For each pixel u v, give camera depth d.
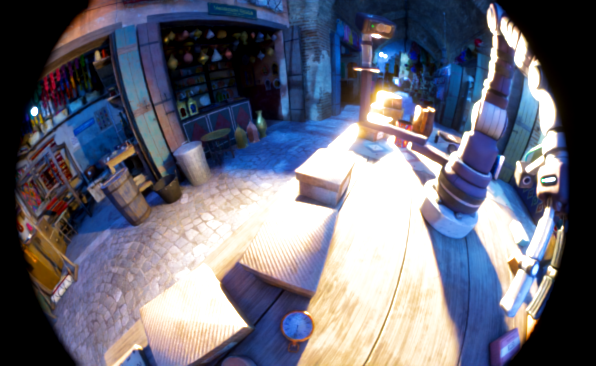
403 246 0.253
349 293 0.207
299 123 3.657
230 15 1.486
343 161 0.379
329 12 2.154
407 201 0.344
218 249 0.289
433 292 0.169
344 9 2.738
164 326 0.113
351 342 0.147
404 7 2.738
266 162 2.192
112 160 1.212
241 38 2.286
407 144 0.570
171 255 1.087
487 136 0.141
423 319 0.142
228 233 1.271
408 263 0.224
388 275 0.217
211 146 2.528
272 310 0.197
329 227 0.230
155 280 0.879
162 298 0.143
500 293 0.095
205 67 3.010
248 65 3.477
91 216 1.527
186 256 1.086
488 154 0.143
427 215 0.282
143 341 0.119
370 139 0.643
